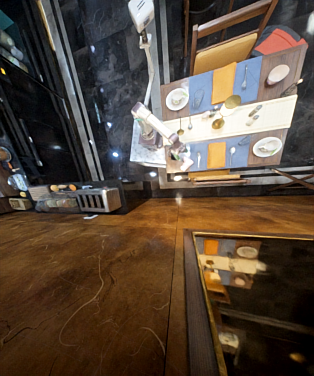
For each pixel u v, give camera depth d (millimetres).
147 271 345
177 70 1278
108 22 1284
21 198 1305
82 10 1304
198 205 1147
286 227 570
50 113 1448
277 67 602
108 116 1628
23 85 1218
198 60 685
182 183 1692
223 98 714
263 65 640
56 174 1491
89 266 381
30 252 486
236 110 731
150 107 1463
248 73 663
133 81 1414
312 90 1087
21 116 1180
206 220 729
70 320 231
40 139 1334
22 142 1180
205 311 220
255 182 1458
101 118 1662
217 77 694
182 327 209
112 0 1215
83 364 173
